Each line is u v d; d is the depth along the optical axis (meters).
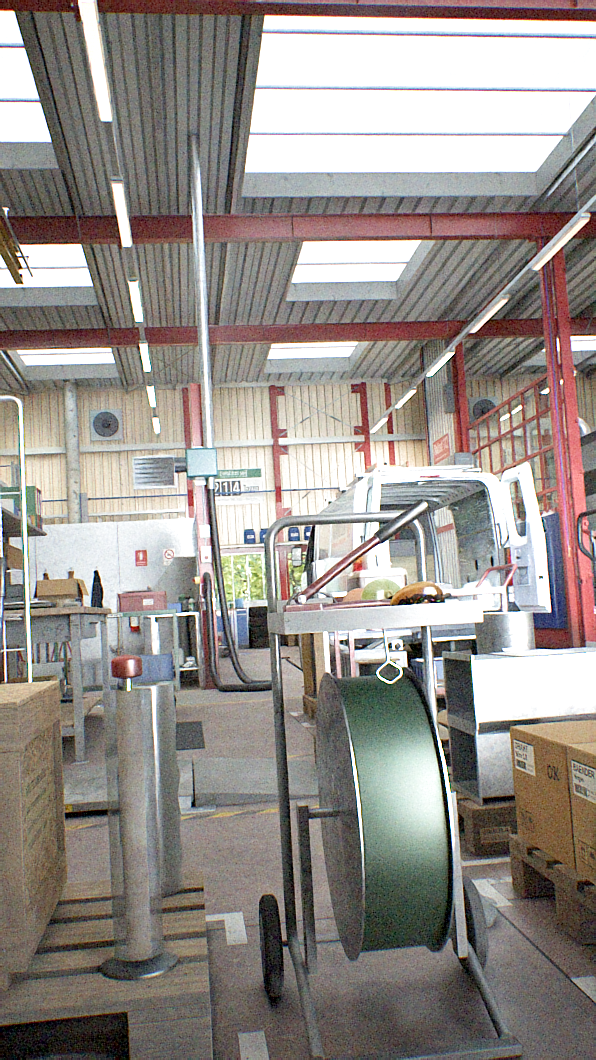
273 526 2.103
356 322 17.838
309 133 11.398
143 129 10.655
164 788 2.292
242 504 22.316
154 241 12.613
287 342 17.744
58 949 1.976
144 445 22.030
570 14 8.215
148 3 7.728
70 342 17.238
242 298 16.485
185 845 3.374
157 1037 1.673
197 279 10.641
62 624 5.620
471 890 2.041
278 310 17.293
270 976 1.935
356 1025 1.842
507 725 3.291
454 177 12.762
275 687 2.071
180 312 17.112
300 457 22.585
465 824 3.089
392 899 1.668
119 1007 1.670
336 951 2.245
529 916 2.408
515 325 18.299
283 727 2.067
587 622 12.723
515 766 2.646
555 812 2.380
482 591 5.892
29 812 1.961
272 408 22.423
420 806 1.670
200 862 3.129
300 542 22.030
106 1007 1.668
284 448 22.508
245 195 12.389
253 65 9.431
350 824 1.719
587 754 2.167
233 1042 1.801
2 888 1.759
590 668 3.168
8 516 6.042
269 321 18.040
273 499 22.415
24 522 3.669
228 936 2.391
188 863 3.126
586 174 12.414
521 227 13.241
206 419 10.500
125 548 16.432
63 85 9.667
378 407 22.928
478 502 12.293
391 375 22.481
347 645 12.196
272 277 15.594
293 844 3.295
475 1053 1.668
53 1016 1.656
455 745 3.389
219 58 9.411
